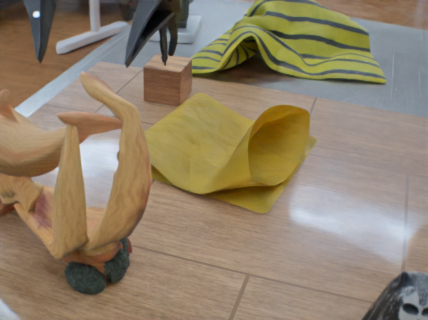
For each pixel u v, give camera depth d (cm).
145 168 33.8
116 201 34.2
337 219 47.6
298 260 43.0
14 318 36.6
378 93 70.3
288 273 41.8
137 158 33.3
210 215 47.4
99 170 52.6
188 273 41.4
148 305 38.5
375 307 34.2
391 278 41.5
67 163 32.2
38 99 65.1
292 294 39.9
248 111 64.0
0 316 36.7
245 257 43.1
